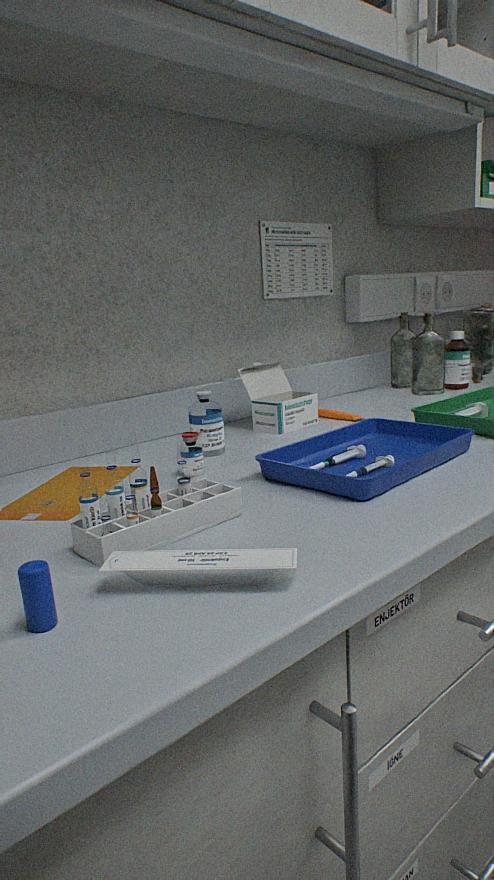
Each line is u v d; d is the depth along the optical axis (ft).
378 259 4.490
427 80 2.913
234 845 1.402
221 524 1.972
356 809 1.482
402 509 1.997
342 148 4.049
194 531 1.899
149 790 1.198
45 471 2.776
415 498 2.093
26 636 1.368
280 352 3.928
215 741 1.308
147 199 3.106
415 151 4.043
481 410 3.211
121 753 1.055
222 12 2.085
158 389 3.322
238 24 2.184
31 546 1.894
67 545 1.882
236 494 2.010
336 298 4.230
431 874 2.186
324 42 2.411
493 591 2.198
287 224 3.782
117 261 3.041
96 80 2.628
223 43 2.164
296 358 4.040
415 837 2.052
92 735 1.036
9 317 2.718
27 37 2.175
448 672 2.041
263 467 2.402
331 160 3.994
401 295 4.510
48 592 1.373
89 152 2.860
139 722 1.074
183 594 1.515
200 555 1.564
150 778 1.195
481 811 2.431
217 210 3.419
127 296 3.108
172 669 1.207
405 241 4.689
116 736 1.044
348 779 1.457
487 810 2.475
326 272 4.094
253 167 3.552
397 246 4.628
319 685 1.541
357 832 1.501
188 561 1.533
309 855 1.623
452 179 3.886
